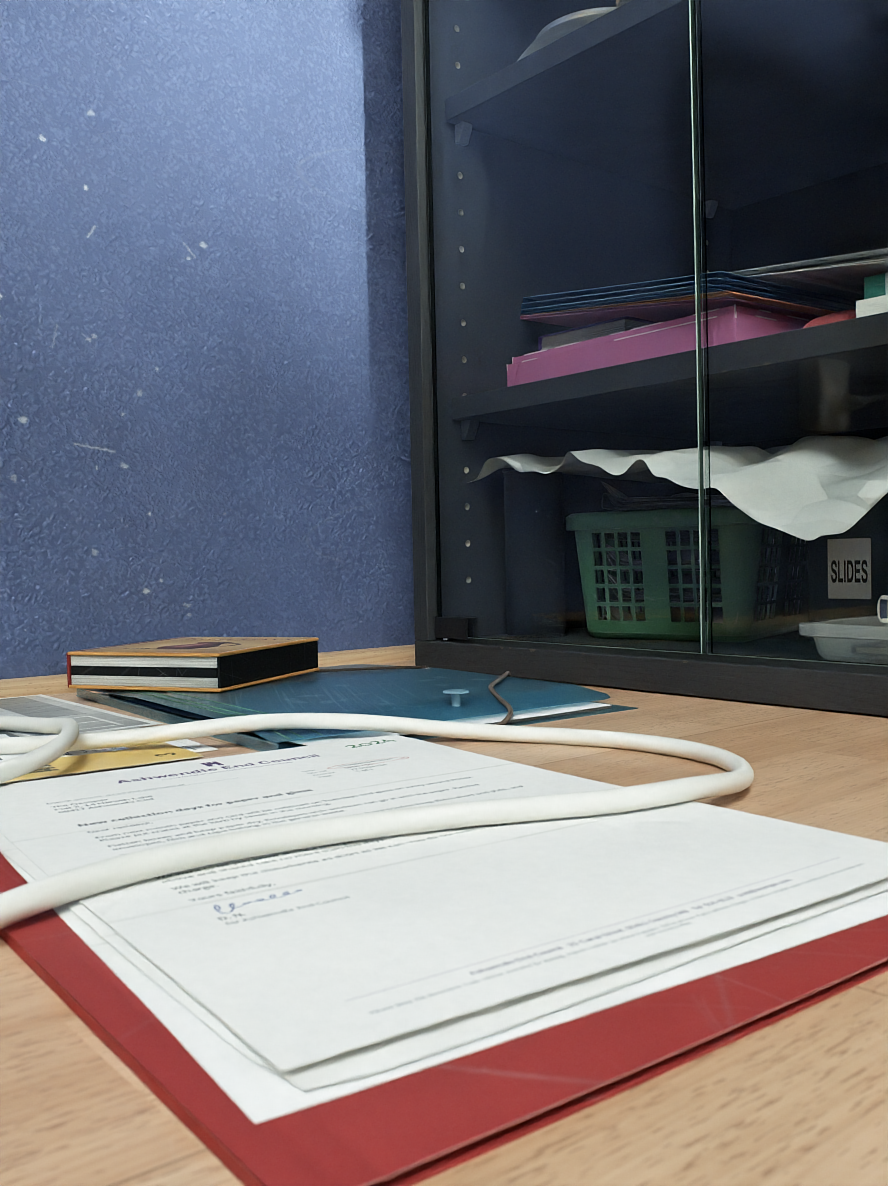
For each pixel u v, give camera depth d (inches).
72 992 9.01
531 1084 7.29
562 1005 8.46
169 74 33.63
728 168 41.03
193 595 34.43
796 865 11.77
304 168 36.80
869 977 9.24
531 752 20.41
